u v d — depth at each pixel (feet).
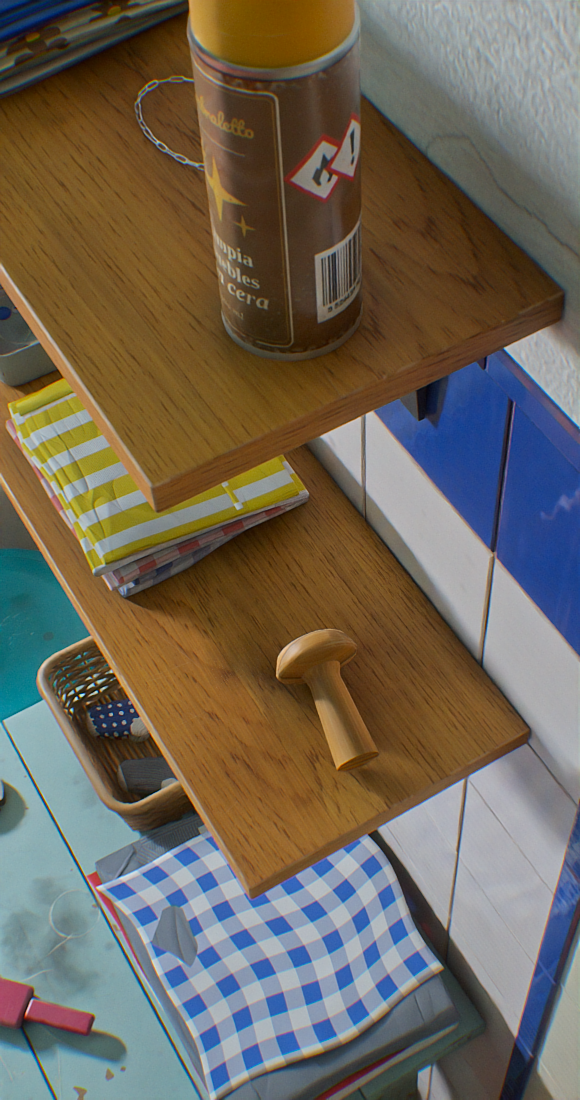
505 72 2.051
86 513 3.358
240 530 3.403
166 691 3.224
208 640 3.300
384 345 2.116
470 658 3.239
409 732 3.135
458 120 2.231
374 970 4.496
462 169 2.289
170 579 3.406
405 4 2.216
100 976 4.784
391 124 2.419
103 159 2.398
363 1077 4.518
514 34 1.988
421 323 2.139
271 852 2.983
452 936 4.599
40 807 5.162
